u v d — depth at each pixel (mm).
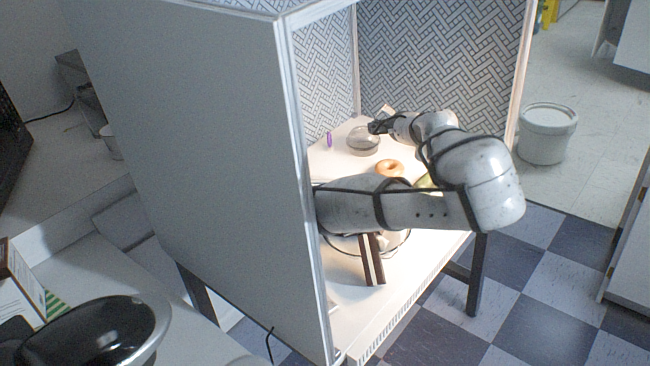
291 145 615
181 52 677
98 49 866
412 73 1528
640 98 3176
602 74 3511
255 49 562
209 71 654
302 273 786
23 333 682
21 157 1372
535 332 1812
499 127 1419
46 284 1169
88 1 791
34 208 1222
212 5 603
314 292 793
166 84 759
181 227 1072
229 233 905
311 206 696
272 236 789
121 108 940
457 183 540
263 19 528
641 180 1921
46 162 1408
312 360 977
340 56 1595
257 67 577
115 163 1368
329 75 1583
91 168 1357
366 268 1065
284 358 1818
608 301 1896
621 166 2597
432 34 1407
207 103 704
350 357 968
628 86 3326
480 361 1735
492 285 2013
